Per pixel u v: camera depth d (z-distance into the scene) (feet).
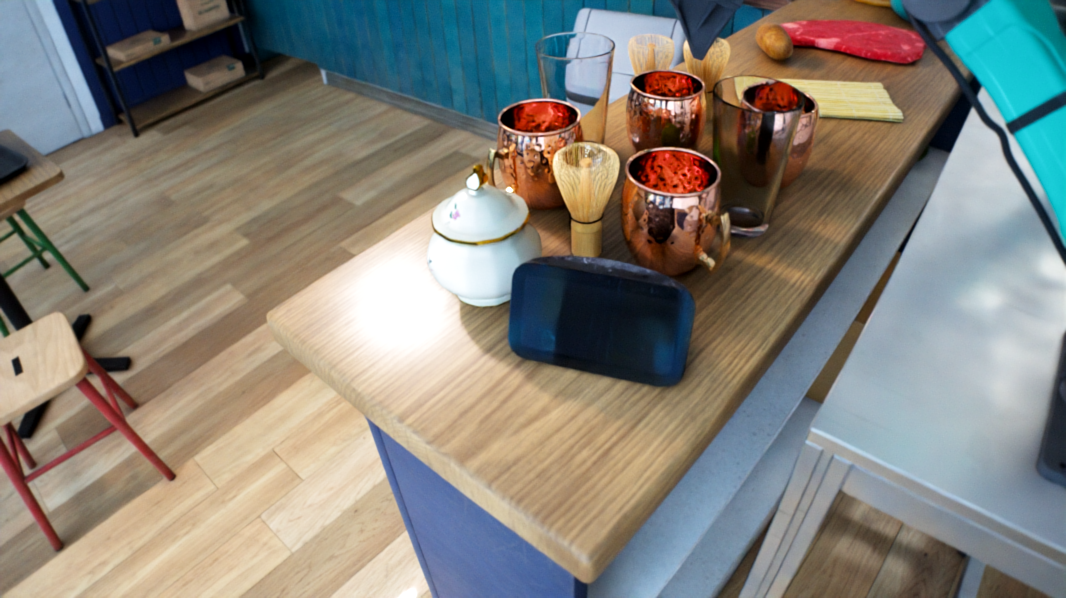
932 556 4.689
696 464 3.212
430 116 10.887
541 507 1.514
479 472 1.599
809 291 2.009
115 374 6.850
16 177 5.356
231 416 6.314
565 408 1.733
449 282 1.928
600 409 1.722
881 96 2.986
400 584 4.926
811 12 4.062
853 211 2.316
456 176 9.429
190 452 5.992
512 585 2.064
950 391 1.594
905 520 1.506
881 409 1.574
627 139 2.798
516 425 1.701
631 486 1.538
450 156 9.889
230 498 5.585
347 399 1.934
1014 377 1.606
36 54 10.629
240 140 11.006
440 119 10.750
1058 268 1.925
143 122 11.653
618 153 2.710
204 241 8.701
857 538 4.889
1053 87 1.283
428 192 9.158
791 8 4.130
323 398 6.439
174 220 9.200
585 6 7.530
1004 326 1.751
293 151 10.475
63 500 5.602
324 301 2.122
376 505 5.486
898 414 1.557
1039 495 1.339
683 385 1.761
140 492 5.654
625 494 1.523
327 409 6.330
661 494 1.582
